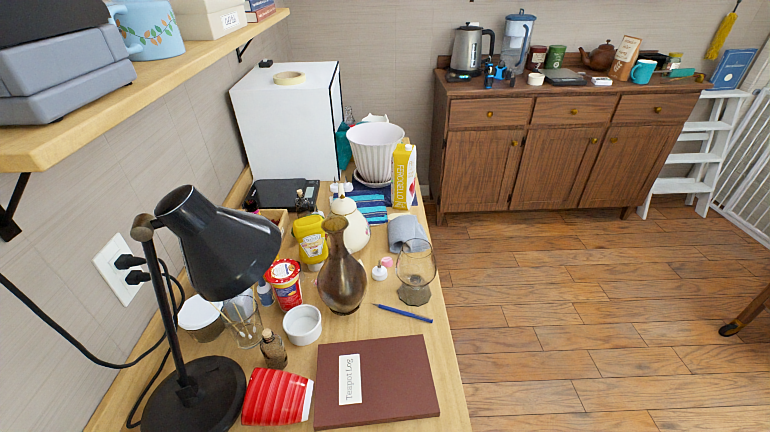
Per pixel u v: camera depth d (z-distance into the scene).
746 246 2.003
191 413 0.564
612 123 1.781
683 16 1.862
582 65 1.966
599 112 1.723
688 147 2.341
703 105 2.166
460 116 1.712
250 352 0.676
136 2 0.493
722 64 1.905
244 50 1.138
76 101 0.337
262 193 1.089
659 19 1.867
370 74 1.990
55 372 0.475
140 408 0.594
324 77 1.106
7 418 0.413
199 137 0.882
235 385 0.603
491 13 1.824
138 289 0.636
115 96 0.388
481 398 1.333
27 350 0.438
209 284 0.405
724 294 1.723
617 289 1.760
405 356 0.647
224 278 0.402
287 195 1.077
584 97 1.675
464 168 1.899
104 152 0.573
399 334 0.703
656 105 1.710
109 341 0.571
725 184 2.296
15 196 0.385
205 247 0.394
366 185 1.154
